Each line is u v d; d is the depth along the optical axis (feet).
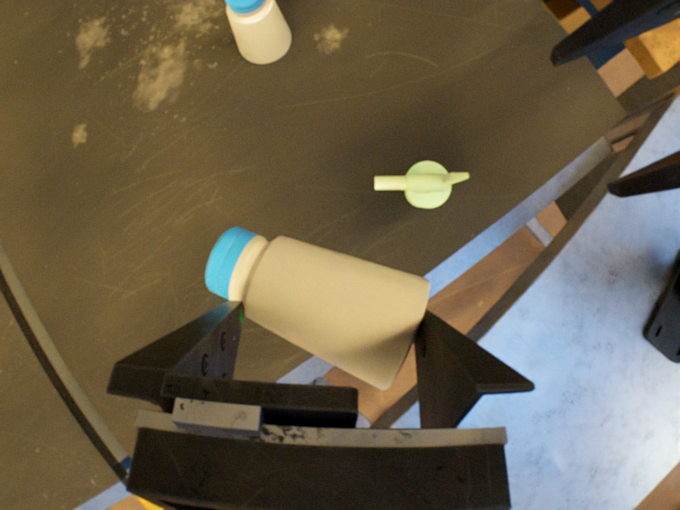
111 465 1.505
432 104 1.446
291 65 1.459
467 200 1.446
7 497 1.513
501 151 1.441
